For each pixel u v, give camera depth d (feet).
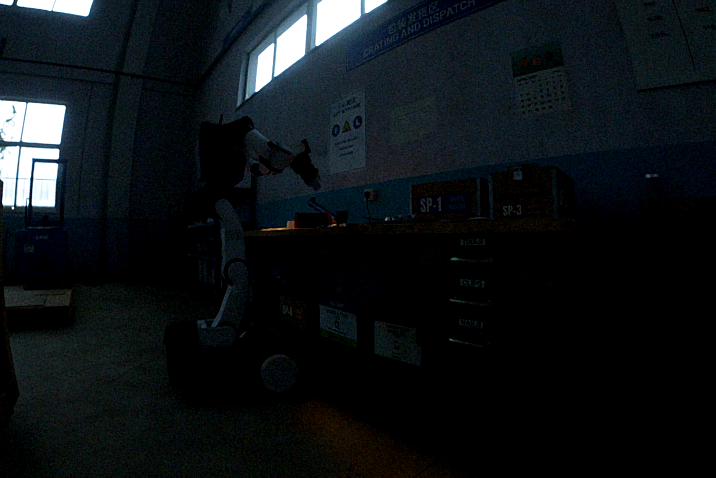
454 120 6.394
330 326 6.565
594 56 4.262
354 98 8.628
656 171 3.727
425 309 3.823
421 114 6.999
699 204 2.018
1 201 3.031
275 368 5.171
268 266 12.149
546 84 4.938
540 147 5.119
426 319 3.809
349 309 6.085
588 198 4.546
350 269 8.730
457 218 4.949
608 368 4.187
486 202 4.835
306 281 10.259
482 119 5.928
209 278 13.573
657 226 2.401
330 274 9.359
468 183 4.808
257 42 14.328
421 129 7.009
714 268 1.964
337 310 6.376
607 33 4.033
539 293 2.836
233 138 4.897
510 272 3.063
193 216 18.314
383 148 7.860
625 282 4.097
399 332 5.310
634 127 3.927
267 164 4.870
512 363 2.999
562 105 4.765
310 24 10.949
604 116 4.267
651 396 2.992
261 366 5.139
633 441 2.367
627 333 4.020
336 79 9.231
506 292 3.088
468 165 6.193
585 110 4.490
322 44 9.699
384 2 7.653
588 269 4.274
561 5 4.536
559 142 4.864
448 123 6.503
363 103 8.366
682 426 2.227
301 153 6.759
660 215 2.378
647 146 3.803
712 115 3.006
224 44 17.373
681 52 3.177
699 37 2.919
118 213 17.672
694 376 3.161
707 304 1.995
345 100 8.906
